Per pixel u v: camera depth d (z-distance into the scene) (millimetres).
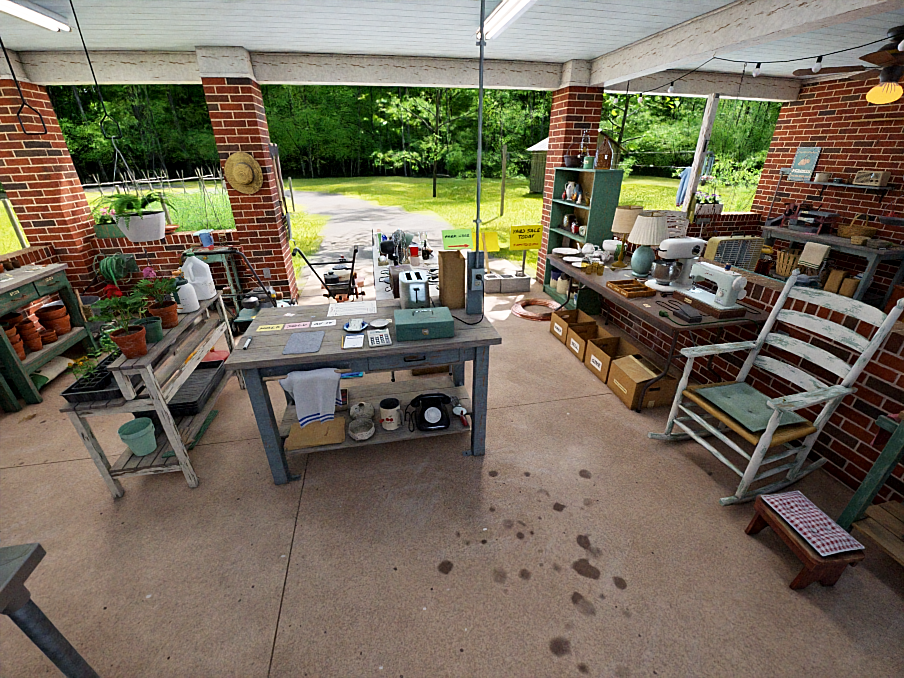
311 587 1589
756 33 2283
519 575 1635
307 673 1316
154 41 3139
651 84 4411
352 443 2089
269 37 3140
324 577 1628
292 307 2311
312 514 1919
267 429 1925
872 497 1553
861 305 1757
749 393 2089
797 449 1900
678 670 1314
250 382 1795
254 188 3870
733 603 1512
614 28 2966
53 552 1711
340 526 1857
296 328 2031
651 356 3402
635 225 2928
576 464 2224
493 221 11068
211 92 3467
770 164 5268
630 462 2234
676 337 2434
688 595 1546
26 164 3405
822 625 1427
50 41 3002
